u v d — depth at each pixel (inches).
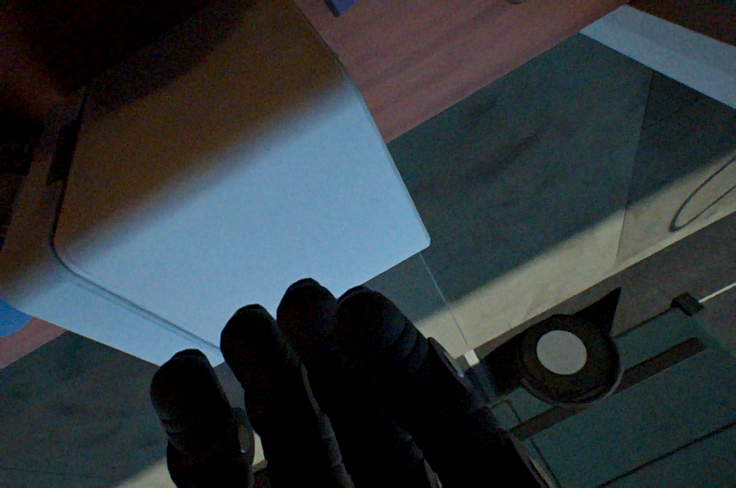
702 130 105.49
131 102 11.49
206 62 10.94
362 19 16.67
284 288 11.71
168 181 8.57
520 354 156.29
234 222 9.45
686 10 20.27
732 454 119.82
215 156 8.46
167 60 12.22
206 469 4.83
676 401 131.05
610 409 136.37
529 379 150.37
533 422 142.18
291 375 5.12
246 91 9.10
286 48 9.52
